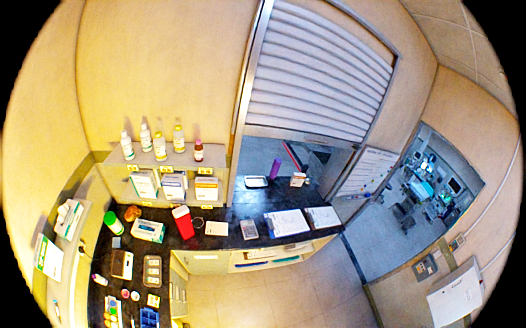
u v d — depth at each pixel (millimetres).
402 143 1202
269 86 644
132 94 512
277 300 1311
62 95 217
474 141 363
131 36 326
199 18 389
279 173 3191
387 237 2289
